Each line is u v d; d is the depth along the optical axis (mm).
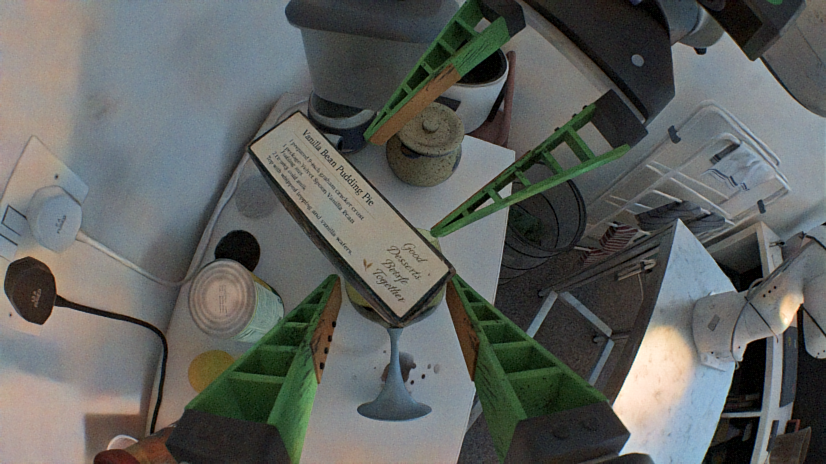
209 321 242
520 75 728
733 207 822
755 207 626
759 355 785
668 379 456
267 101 463
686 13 85
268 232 382
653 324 495
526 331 1110
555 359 81
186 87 267
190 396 288
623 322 1324
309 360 88
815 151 396
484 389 86
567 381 74
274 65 437
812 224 614
